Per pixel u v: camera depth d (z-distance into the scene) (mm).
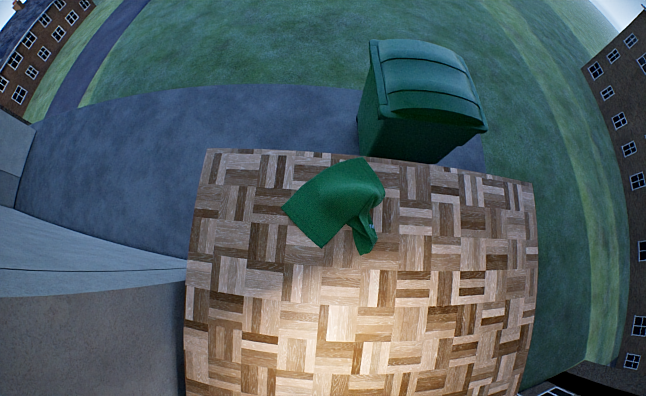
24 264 256
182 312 696
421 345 600
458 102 777
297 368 588
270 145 1614
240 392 565
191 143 1624
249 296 632
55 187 1560
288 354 597
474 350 589
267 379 578
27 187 1567
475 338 598
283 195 693
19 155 1501
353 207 647
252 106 1687
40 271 277
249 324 615
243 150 724
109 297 370
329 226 672
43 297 196
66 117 1759
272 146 1613
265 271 647
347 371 586
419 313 622
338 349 601
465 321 612
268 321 618
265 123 1653
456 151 1622
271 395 566
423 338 605
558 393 4162
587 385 3571
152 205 1522
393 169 712
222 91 1725
